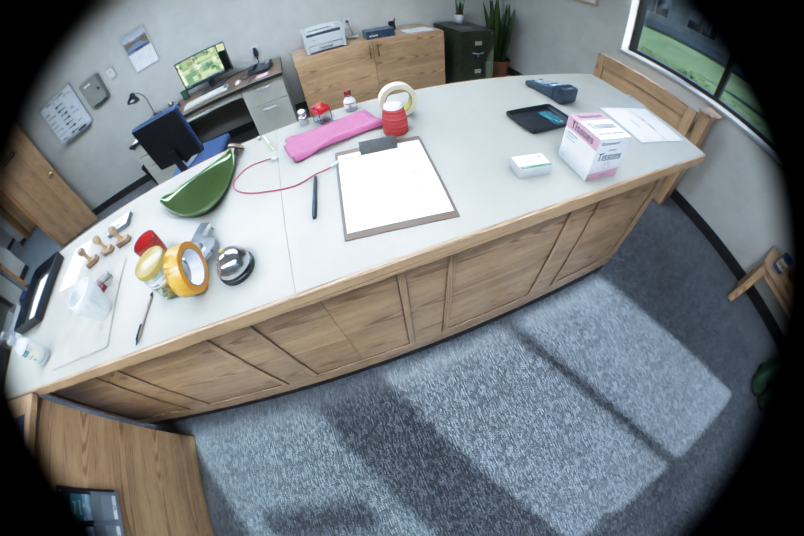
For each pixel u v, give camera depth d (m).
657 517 0.685
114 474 0.616
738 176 1.036
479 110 0.804
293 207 0.643
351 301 0.778
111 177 2.542
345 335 0.941
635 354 1.181
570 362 1.239
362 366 1.255
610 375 1.157
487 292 1.049
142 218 0.747
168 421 1.245
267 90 2.090
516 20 2.473
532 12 2.187
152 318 0.522
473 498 0.973
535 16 2.188
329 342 0.943
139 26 1.504
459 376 1.296
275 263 0.559
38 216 2.059
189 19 1.724
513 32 2.641
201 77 2.054
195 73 1.995
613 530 0.729
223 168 0.786
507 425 1.134
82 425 0.588
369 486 1.057
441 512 0.957
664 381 1.059
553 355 1.276
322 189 0.664
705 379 0.982
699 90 1.125
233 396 1.114
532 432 1.095
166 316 0.520
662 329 1.213
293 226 0.609
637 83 1.399
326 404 1.290
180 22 1.703
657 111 1.357
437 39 2.344
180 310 0.525
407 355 1.373
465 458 1.082
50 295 0.640
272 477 1.097
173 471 0.930
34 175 1.714
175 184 0.817
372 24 2.450
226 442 1.199
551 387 1.192
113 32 1.399
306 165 0.731
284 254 0.569
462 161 0.664
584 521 0.799
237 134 2.966
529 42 2.511
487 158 0.663
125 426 0.799
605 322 1.313
